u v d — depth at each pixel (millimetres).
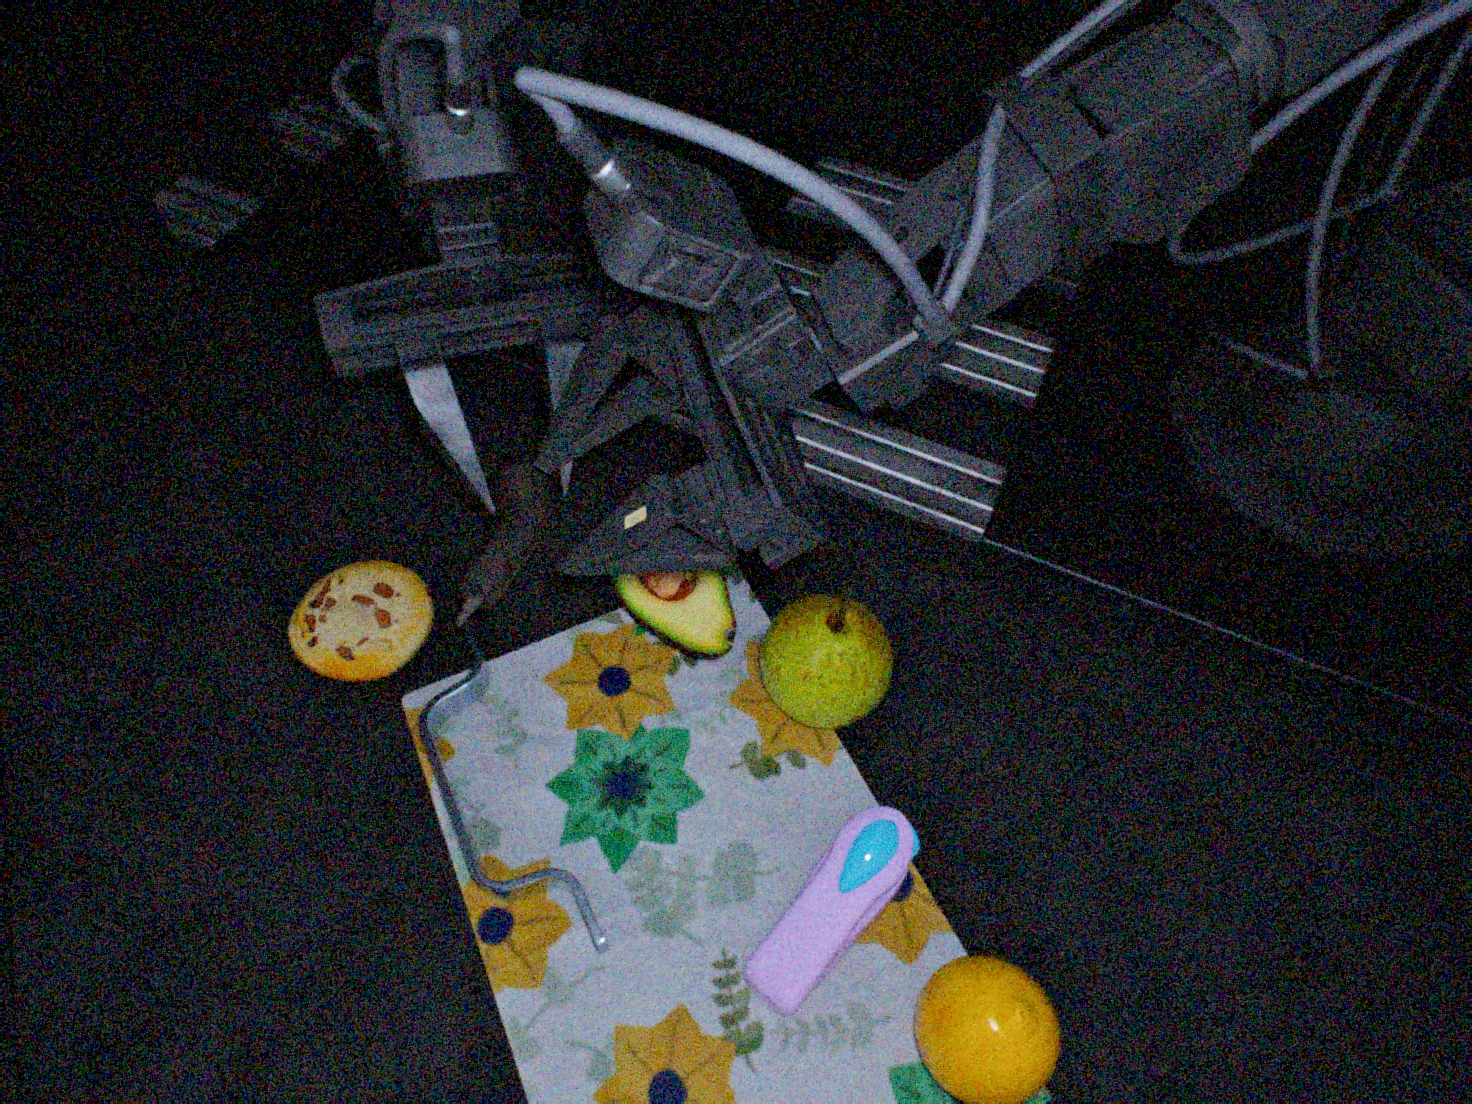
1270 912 491
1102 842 510
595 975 463
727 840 504
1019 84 313
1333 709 560
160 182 826
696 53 978
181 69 933
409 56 447
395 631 552
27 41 955
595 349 395
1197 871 502
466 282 443
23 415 665
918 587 602
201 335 717
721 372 336
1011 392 690
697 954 470
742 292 312
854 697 501
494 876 490
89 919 473
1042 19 1041
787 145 805
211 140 864
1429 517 577
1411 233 528
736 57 976
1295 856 508
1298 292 711
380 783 518
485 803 512
